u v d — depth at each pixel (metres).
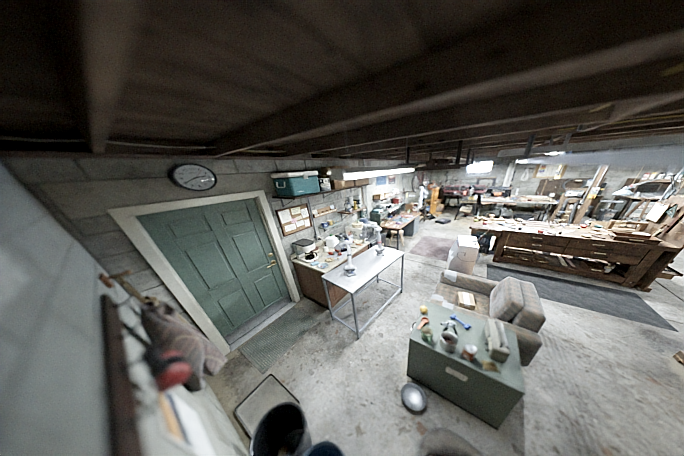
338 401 1.405
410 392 1.431
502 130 1.301
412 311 2.233
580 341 1.740
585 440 1.134
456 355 1.160
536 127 1.204
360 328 2.040
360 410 1.344
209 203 1.486
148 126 0.954
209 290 1.675
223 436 0.948
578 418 1.231
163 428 0.504
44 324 0.391
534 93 0.781
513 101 0.825
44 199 0.921
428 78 0.509
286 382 1.557
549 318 2.012
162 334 0.833
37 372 0.305
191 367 0.918
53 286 0.530
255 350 1.858
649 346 1.656
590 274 2.572
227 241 1.710
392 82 0.562
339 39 0.416
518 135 1.672
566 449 1.104
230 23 0.353
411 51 0.476
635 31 0.322
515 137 1.688
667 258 2.111
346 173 0.951
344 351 1.792
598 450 1.092
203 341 0.991
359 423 1.276
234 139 1.206
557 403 1.313
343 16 0.355
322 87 0.644
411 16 0.365
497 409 1.116
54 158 0.922
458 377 1.187
